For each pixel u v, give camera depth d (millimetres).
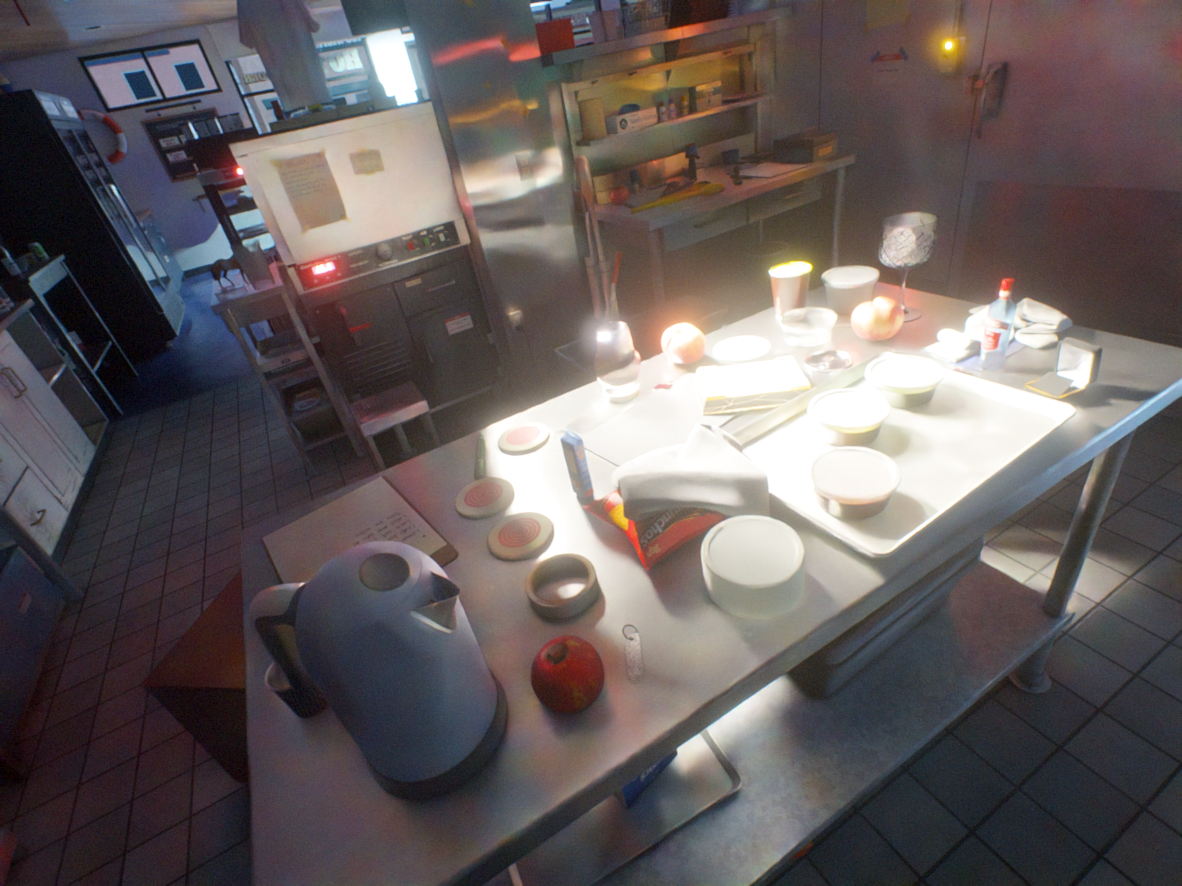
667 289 3328
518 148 2585
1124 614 1558
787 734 1200
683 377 1205
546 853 1092
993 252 2455
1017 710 1402
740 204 2587
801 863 1224
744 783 1136
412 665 497
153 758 1714
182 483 3097
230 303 2437
